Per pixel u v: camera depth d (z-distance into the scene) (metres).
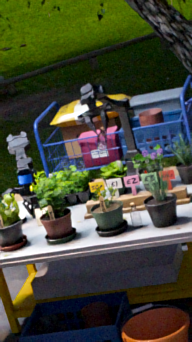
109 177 3.662
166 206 3.135
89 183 3.462
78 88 9.914
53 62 12.314
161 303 4.180
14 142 3.826
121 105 3.710
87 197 3.670
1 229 3.331
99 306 3.927
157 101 4.579
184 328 3.374
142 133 4.398
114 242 3.177
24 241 3.384
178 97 4.541
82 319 4.055
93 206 3.292
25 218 3.706
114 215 3.210
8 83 10.621
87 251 3.220
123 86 9.357
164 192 3.162
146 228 3.224
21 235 3.387
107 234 3.237
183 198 3.374
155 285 4.035
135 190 3.429
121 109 3.749
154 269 4.002
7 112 9.660
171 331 3.592
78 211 3.610
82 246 3.219
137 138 4.417
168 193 3.231
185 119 4.274
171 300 4.182
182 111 4.475
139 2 6.775
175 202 3.166
